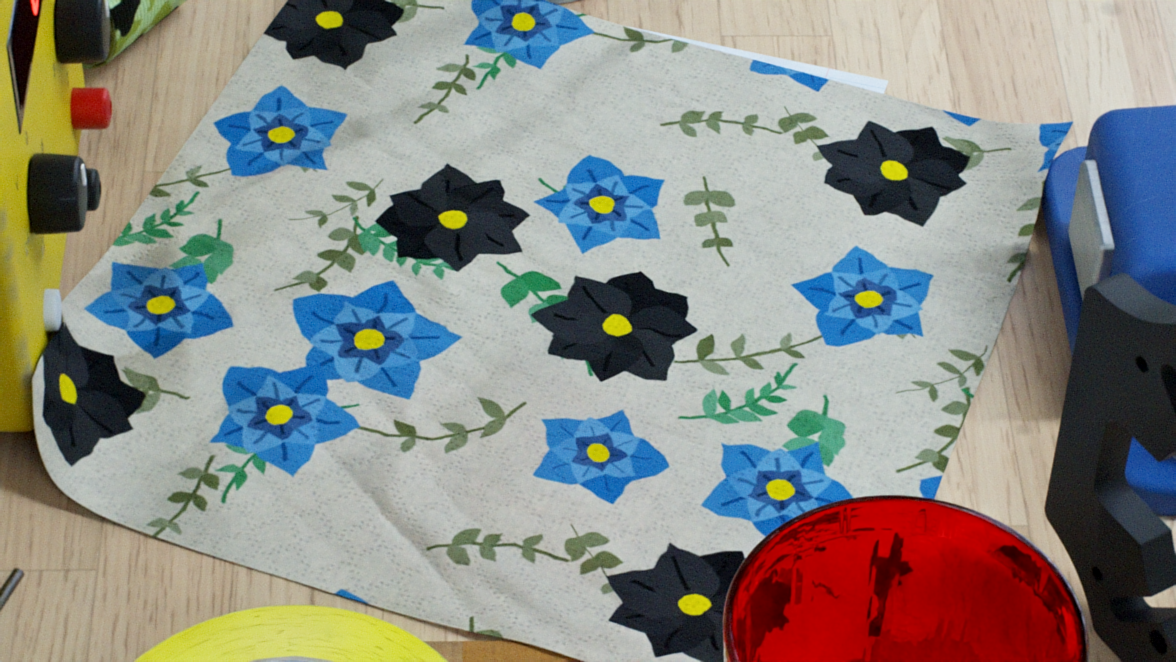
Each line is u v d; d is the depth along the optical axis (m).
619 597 0.950
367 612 0.946
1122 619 0.931
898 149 1.107
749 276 1.057
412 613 0.944
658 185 1.089
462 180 1.089
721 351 1.030
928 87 1.134
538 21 1.151
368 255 1.060
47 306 0.988
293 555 0.961
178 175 1.087
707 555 0.965
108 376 1.013
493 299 1.045
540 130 1.109
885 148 1.107
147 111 1.114
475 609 0.945
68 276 1.051
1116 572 0.922
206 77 1.128
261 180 1.087
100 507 0.971
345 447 0.994
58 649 0.933
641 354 1.028
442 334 1.033
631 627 0.938
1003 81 1.138
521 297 1.046
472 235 1.068
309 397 1.009
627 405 1.011
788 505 0.981
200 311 1.038
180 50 1.139
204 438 0.996
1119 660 0.940
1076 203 1.020
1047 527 0.978
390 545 0.965
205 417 1.003
